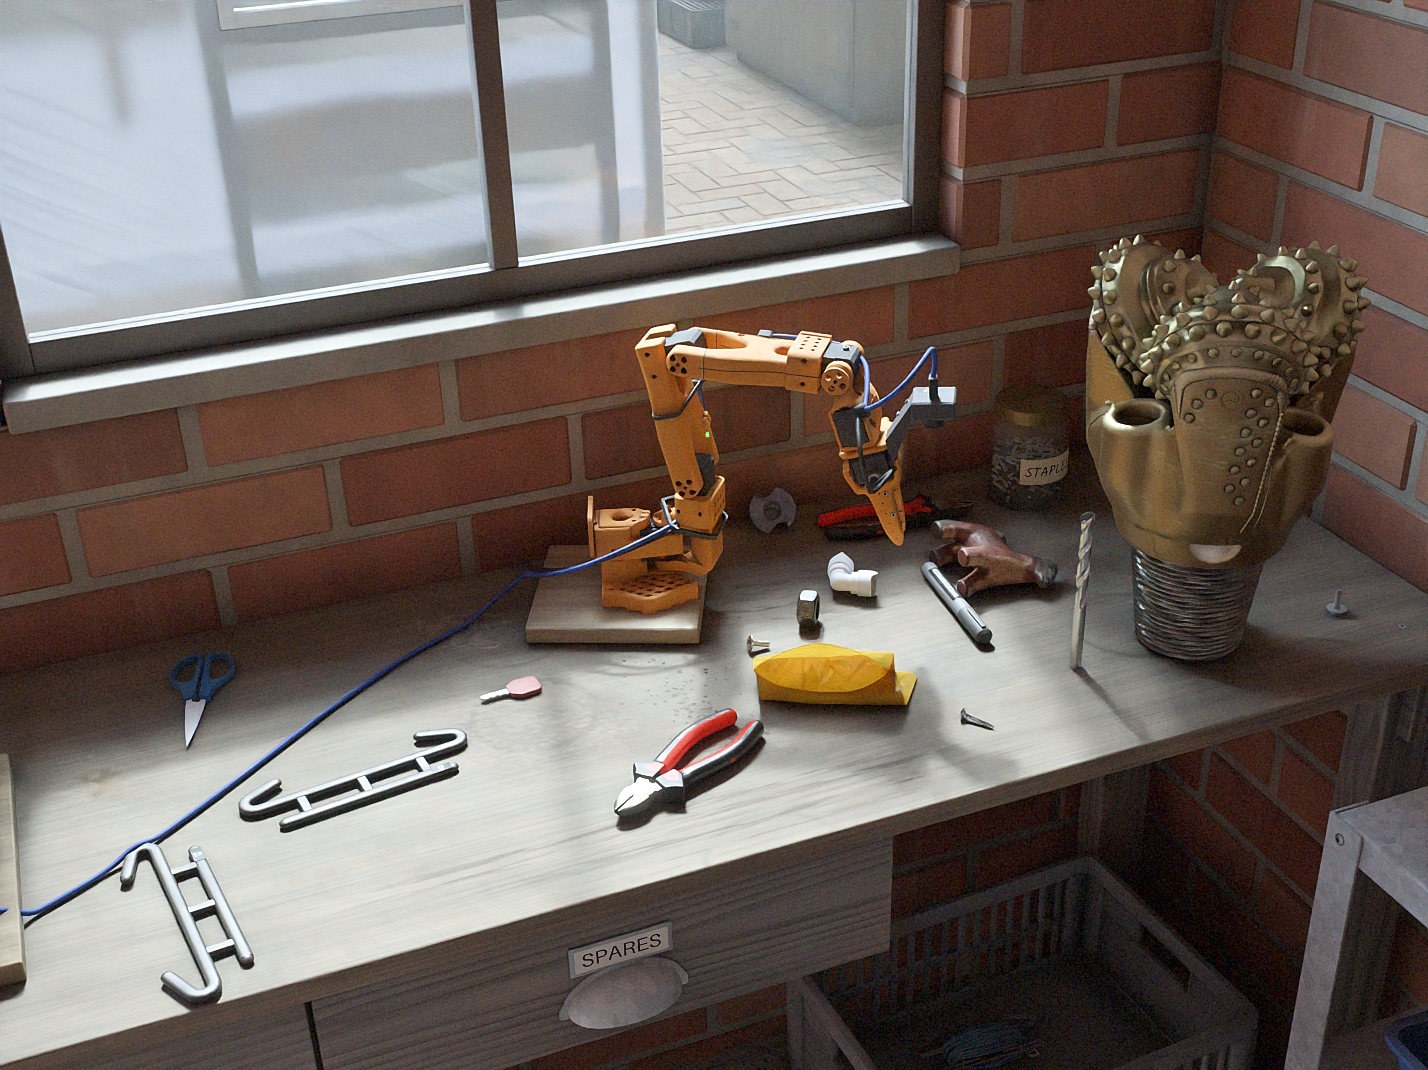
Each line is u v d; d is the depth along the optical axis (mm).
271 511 1565
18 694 1492
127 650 1551
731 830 1300
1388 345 1585
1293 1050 1445
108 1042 1133
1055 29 1648
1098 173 1740
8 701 1483
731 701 1453
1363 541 1675
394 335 1531
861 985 1924
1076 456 1846
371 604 1611
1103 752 1375
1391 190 1544
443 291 1576
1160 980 1918
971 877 2132
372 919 1223
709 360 1437
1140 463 1382
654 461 1693
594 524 1554
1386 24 1509
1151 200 1780
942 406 1401
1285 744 1864
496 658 1522
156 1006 1152
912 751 1383
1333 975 1372
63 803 1353
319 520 1587
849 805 1323
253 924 1222
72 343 1472
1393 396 1599
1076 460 1838
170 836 1313
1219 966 2071
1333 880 1347
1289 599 1574
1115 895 1961
